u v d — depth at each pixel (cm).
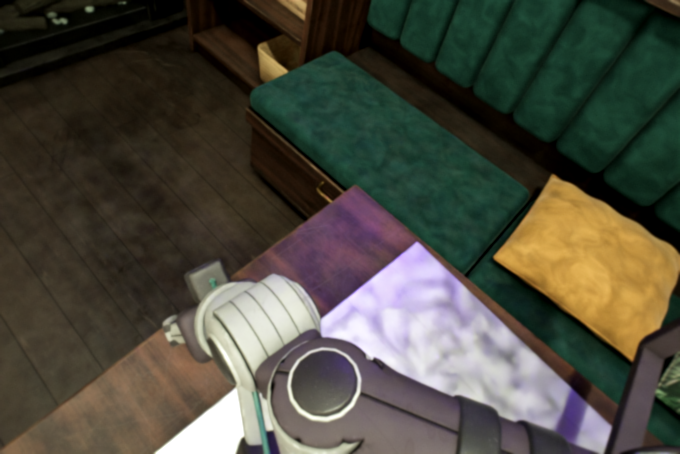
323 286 69.9
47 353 123.5
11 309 129.1
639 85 113.5
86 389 55.3
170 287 141.5
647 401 50.7
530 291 110.0
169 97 194.7
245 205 166.4
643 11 106.3
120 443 52.5
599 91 121.4
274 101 137.1
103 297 135.8
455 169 132.3
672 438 93.8
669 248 117.0
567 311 104.8
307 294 21.7
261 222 163.0
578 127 129.3
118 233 150.0
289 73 147.0
